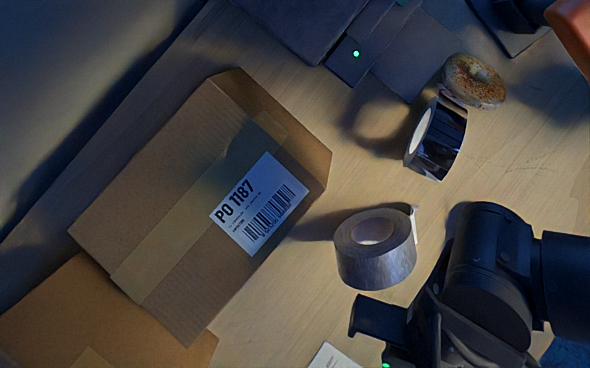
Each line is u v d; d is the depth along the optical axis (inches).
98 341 16.11
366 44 18.04
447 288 9.15
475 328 8.66
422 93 21.19
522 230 9.86
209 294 15.63
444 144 16.77
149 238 15.75
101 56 17.16
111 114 22.79
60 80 15.68
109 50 17.39
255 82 20.72
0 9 10.69
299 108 20.97
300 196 16.02
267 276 20.17
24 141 16.56
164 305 15.55
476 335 8.64
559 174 20.97
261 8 14.91
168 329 15.48
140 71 22.06
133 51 19.53
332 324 20.03
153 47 21.30
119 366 15.82
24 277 19.90
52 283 16.87
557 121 21.22
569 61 21.53
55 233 20.12
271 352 19.84
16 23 11.55
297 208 16.00
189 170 16.04
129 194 15.90
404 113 21.07
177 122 16.20
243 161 16.11
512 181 20.88
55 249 20.05
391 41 19.22
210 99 16.32
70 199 20.29
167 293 15.59
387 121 21.02
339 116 20.98
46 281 16.79
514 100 21.27
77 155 20.50
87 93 18.43
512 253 9.23
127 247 15.72
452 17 21.61
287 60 21.19
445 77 19.12
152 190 15.94
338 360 19.80
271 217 15.92
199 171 16.05
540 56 21.52
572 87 21.41
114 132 20.64
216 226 15.87
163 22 20.19
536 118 21.21
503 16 20.94
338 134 20.90
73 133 20.16
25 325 14.95
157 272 15.64
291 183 16.06
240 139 16.18
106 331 16.63
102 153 20.53
